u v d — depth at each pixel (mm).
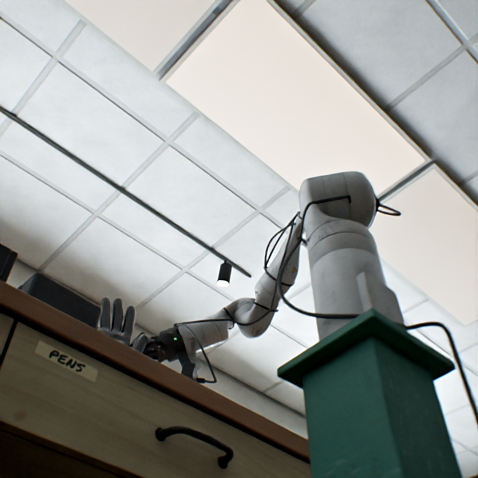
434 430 541
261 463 982
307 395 598
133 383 879
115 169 2786
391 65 2408
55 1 2241
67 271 3276
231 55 2353
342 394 559
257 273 3273
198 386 961
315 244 738
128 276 3300
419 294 3381
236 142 2642
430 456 508
